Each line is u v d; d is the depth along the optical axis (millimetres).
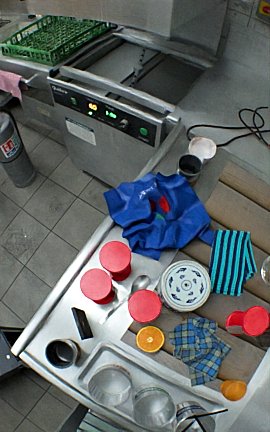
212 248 740
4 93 2059
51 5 670
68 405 1229
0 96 2044
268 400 464
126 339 647
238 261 716
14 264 1613
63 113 1301
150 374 598
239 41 1053
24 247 1664
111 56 1396
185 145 913
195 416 458
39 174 1903
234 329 602
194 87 1059
